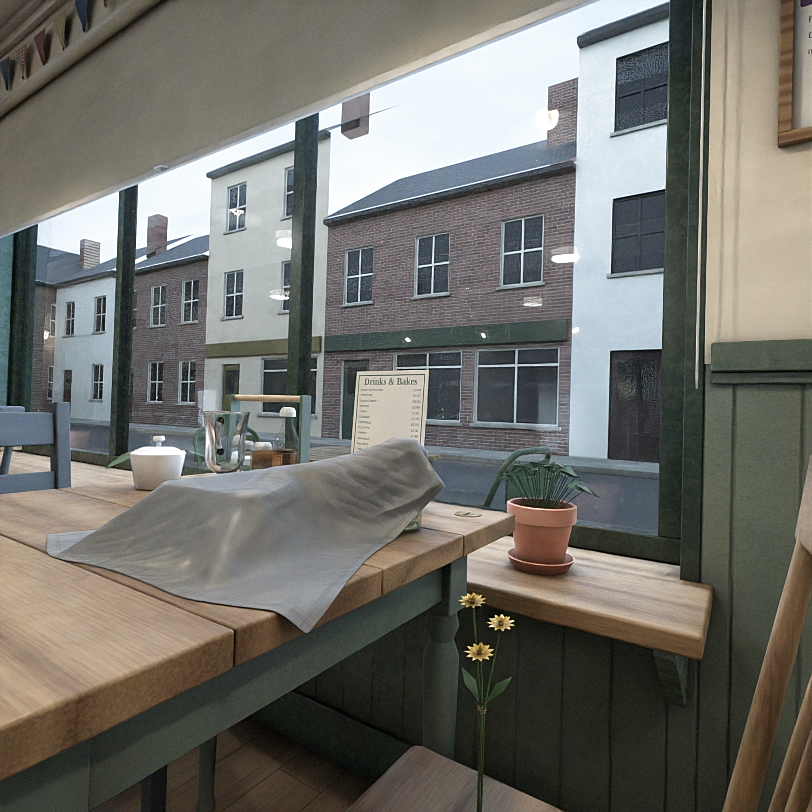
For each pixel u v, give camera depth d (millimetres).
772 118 851
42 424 1179
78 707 275
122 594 418
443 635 748
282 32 1492
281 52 1490
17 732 252
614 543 1061
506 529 765
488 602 838
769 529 837
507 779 1070
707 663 880
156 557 497
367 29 1313
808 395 815
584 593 820
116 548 518
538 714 1038
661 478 1017
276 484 545
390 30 1273
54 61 2322
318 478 586
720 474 877
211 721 423
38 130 2403
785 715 819
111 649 325
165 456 899
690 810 887
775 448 836
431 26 1206
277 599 414
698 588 861
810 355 802
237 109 1593
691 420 903
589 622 750
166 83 1817
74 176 2181
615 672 960
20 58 2498
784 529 827
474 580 867
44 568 475
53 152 2302
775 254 844
